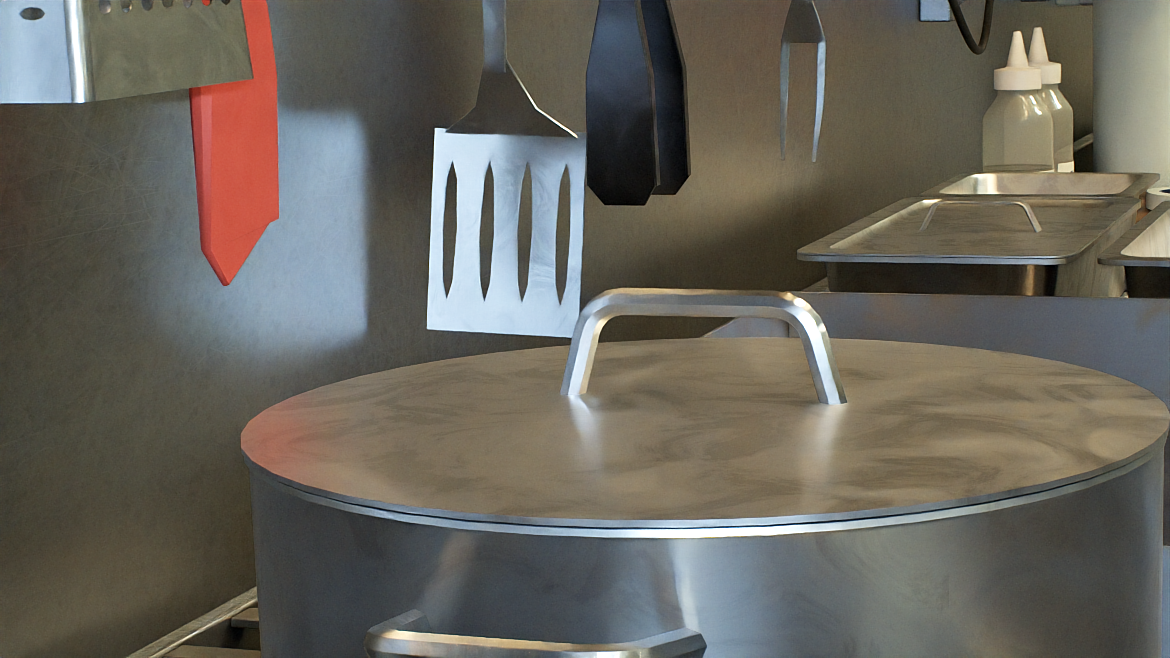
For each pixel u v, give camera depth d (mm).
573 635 601
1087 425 676
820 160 1842
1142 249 1604
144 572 936
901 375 747
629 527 593
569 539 596
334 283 1082
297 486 645
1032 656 622
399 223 1144
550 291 1114
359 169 1103
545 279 1114
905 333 1520
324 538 641
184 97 956
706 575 593
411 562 618
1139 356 1473
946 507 600
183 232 958
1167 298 1463
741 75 1648
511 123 1115
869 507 595
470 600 610
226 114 860
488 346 1248
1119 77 2663
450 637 574
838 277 1579
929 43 2178
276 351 1033
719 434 667
